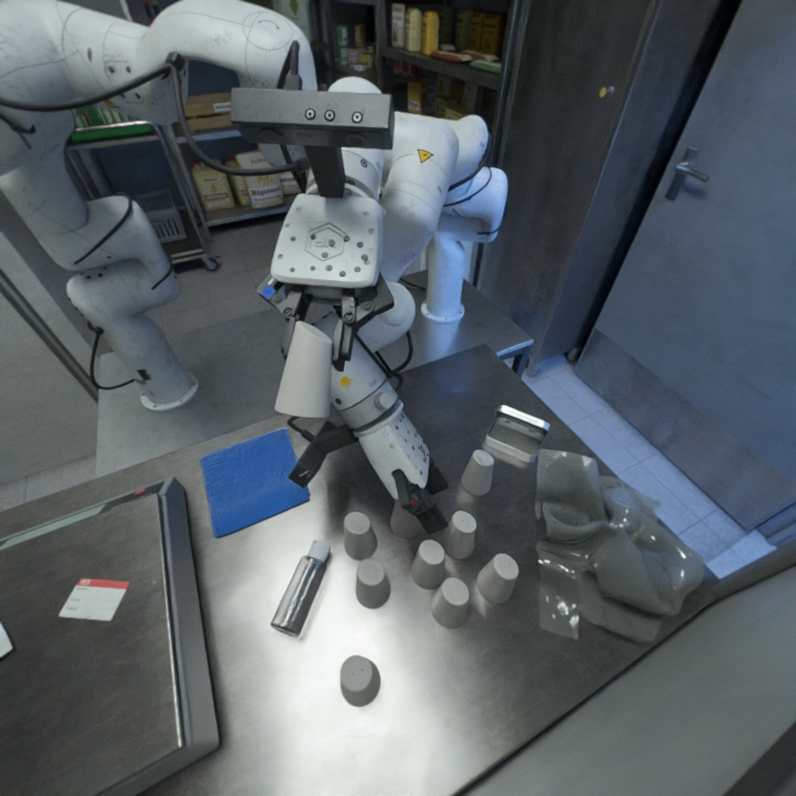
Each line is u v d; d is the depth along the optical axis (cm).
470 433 72.0
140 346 75.8
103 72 38.7
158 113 41.6
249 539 58.4
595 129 124.8
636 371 172.7
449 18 209.7
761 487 139.2
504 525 60.1
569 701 45.5
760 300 122.2
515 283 185.1
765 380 127.8
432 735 43.4
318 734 43.4
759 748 15.5
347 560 56.4
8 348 130.1
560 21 123.0
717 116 117.4
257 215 310.6
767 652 24.5
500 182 77.1
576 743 32.6
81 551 47.2
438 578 52.1
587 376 200.8
